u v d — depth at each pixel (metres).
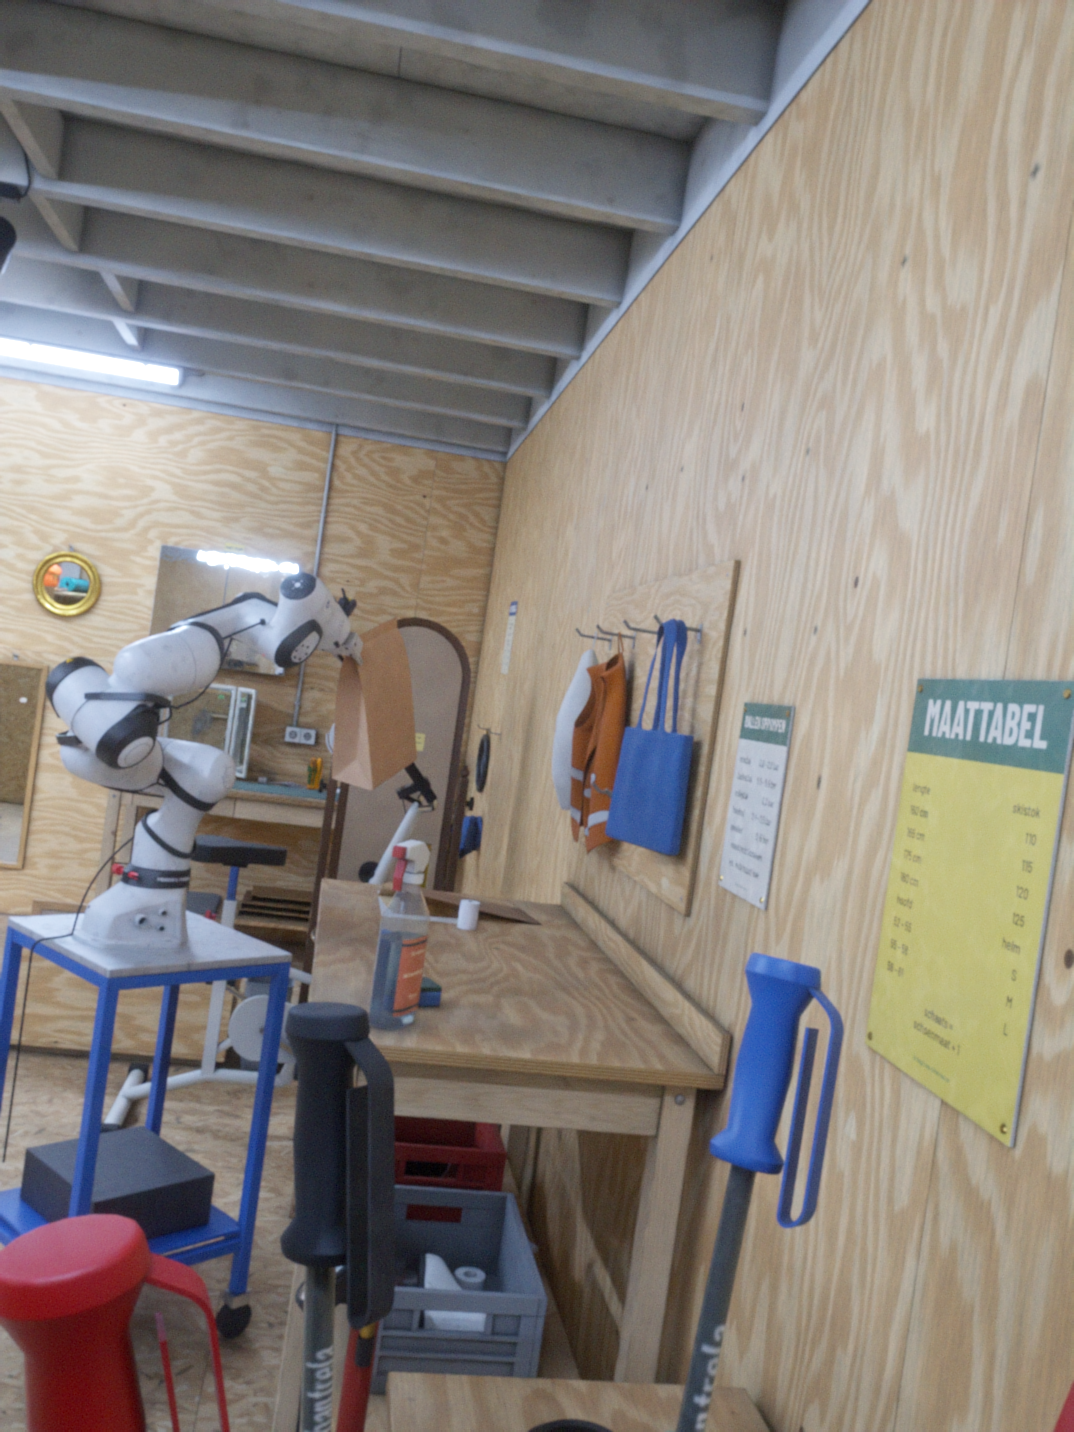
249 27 2.572
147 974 2.126
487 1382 1.462
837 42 1.915
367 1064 0.662
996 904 1.137
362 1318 0.660
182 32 2.623
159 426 5.548
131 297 4.211
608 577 3.109
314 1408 0.672
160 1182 2.283
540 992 2.122
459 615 5.801
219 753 2.295
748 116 2.258
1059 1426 0.574
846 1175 1.372
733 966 1.823
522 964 2.322
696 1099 1.906
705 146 2.677
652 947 2.262
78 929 2.280
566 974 2.289
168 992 2.593
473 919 2.582
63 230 3.533
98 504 5.519
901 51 1.658
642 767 2.193
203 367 4.924
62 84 2.589
